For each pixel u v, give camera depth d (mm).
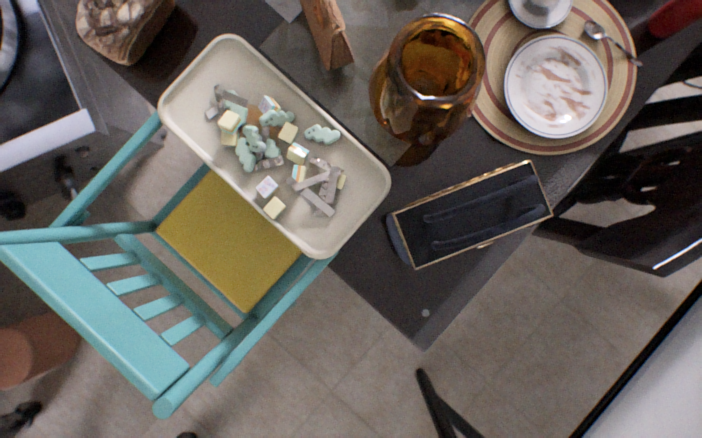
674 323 667
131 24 619
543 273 1434
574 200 884
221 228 859
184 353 1421
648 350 666
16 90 946
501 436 1413
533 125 675
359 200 638
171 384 536
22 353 1193
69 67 917
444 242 491
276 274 855
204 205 860
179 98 644
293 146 616
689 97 756
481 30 699
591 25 695
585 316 1429
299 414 1414
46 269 531
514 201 538
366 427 1413
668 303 1432
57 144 910
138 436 1410
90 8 604
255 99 644
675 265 520
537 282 1433
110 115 1016
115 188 1442
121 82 1167
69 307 506
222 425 1412
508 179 542
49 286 509
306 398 1416
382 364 1421
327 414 1414
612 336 1427
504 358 1423
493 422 1414
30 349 1194
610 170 839
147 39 677
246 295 853
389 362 1421
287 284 876
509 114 693
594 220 1442
